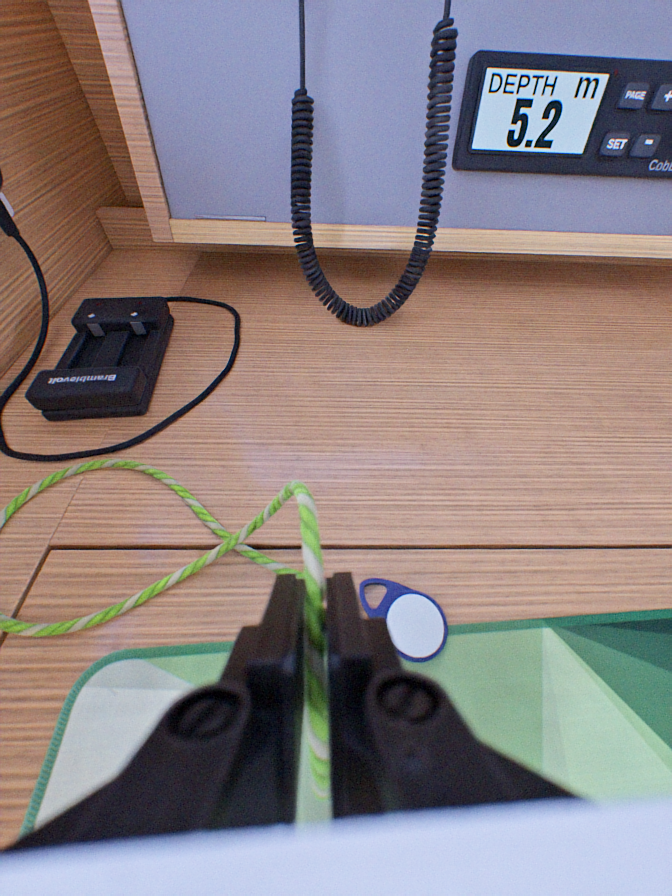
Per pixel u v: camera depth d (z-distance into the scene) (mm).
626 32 235
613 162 266
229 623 166
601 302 360
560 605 177
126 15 225
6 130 264
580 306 353
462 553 191
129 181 403
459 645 163
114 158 386
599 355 305
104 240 378
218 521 198
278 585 81
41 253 297
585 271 400
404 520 202
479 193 288
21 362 272
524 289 370
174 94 248
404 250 397
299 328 313
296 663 61
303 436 237
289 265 383
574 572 187
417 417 252
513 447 238
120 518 197
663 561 193
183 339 297
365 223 299
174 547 192
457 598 177
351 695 53
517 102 243
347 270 381
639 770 138
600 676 157
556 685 154
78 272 340
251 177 278
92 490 207
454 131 264
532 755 140
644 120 251
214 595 174
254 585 177
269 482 214
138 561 182
